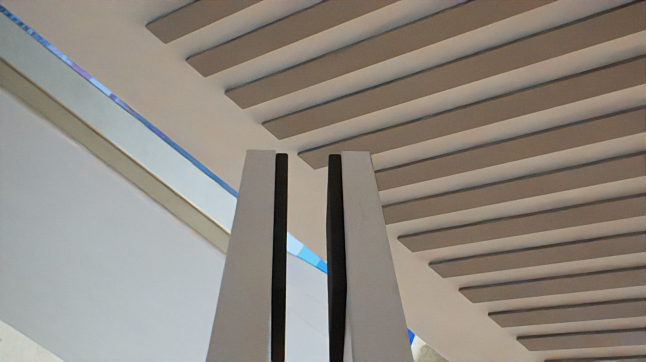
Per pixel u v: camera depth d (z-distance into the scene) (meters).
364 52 0.500
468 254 0.611
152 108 0.612
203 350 1.655
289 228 0.664
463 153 0.534
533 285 0.608
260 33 0.517
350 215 0.180
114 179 1.315
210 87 0.574
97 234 1.460
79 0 0.555
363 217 0.180
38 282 1.680
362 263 0.170
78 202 1.403
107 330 1.738
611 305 0.594
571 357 0.662
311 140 0.578
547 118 0.493
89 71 0.605
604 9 0.429
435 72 0.493
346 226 0.177
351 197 0.184
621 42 0.440
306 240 0.668
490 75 0.481
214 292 1.471
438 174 0.556
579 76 0.461
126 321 1.676
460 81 0.491
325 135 0.570
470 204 0.567
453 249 0.613
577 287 0.593
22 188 1.430
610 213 0.529
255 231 0.176
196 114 0.600
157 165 1.282
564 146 0.501
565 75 0.467
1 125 1.310
